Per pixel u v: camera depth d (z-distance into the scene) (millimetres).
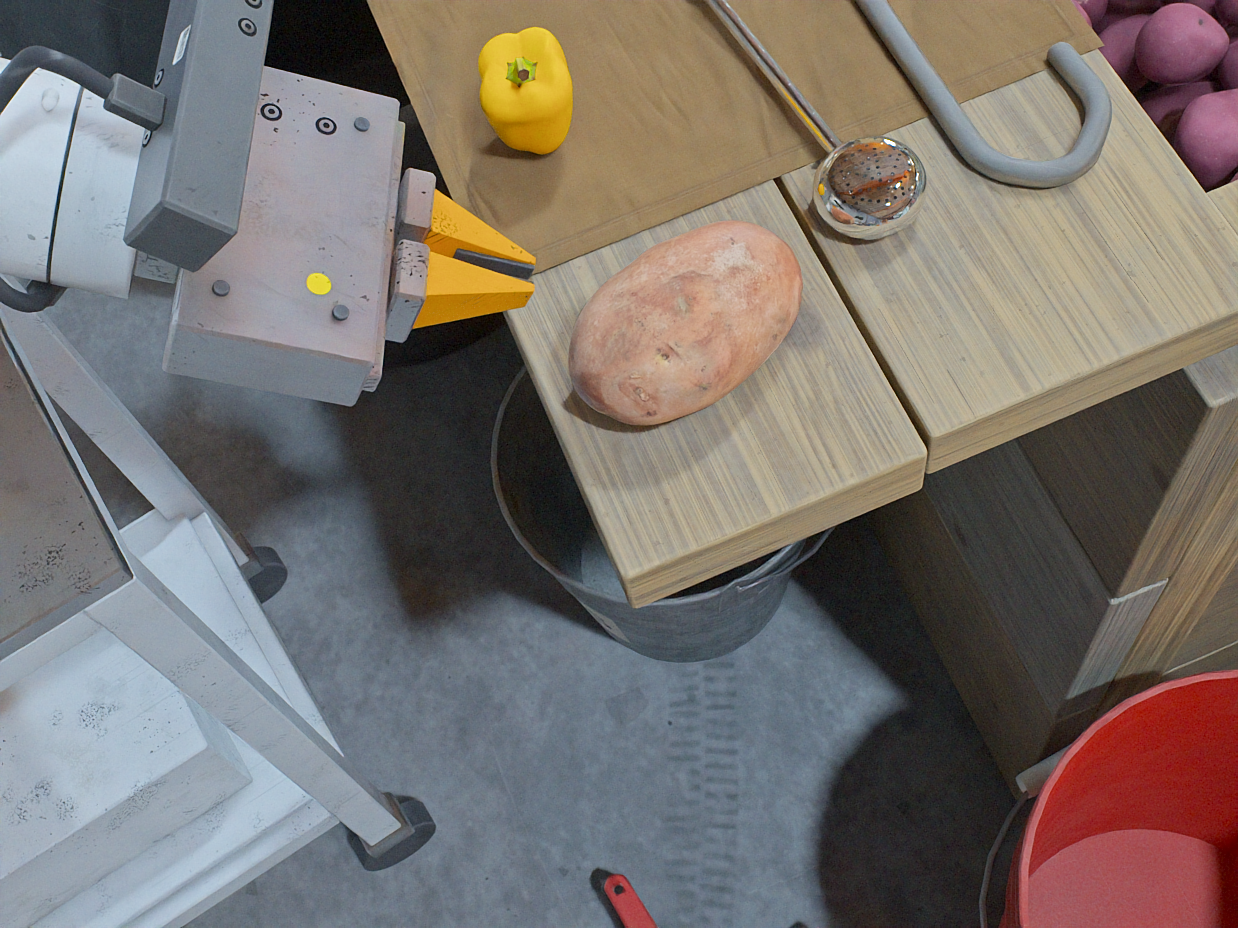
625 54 726
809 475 615
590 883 1298
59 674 1096
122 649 1099
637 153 698
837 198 645
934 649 1355
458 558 1453
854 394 630
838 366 636
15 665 758
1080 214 655
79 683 1091
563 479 1362
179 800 1098
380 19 756
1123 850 1249
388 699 1397
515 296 591
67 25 1422
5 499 769
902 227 648
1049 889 1242
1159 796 1170
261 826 1130
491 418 1519
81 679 1093
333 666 1418
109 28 1486
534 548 1196
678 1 737
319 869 1332
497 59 660
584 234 681
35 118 511
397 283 559
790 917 1266
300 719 1037
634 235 680
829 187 649
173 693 1079
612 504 620
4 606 742
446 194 1301
